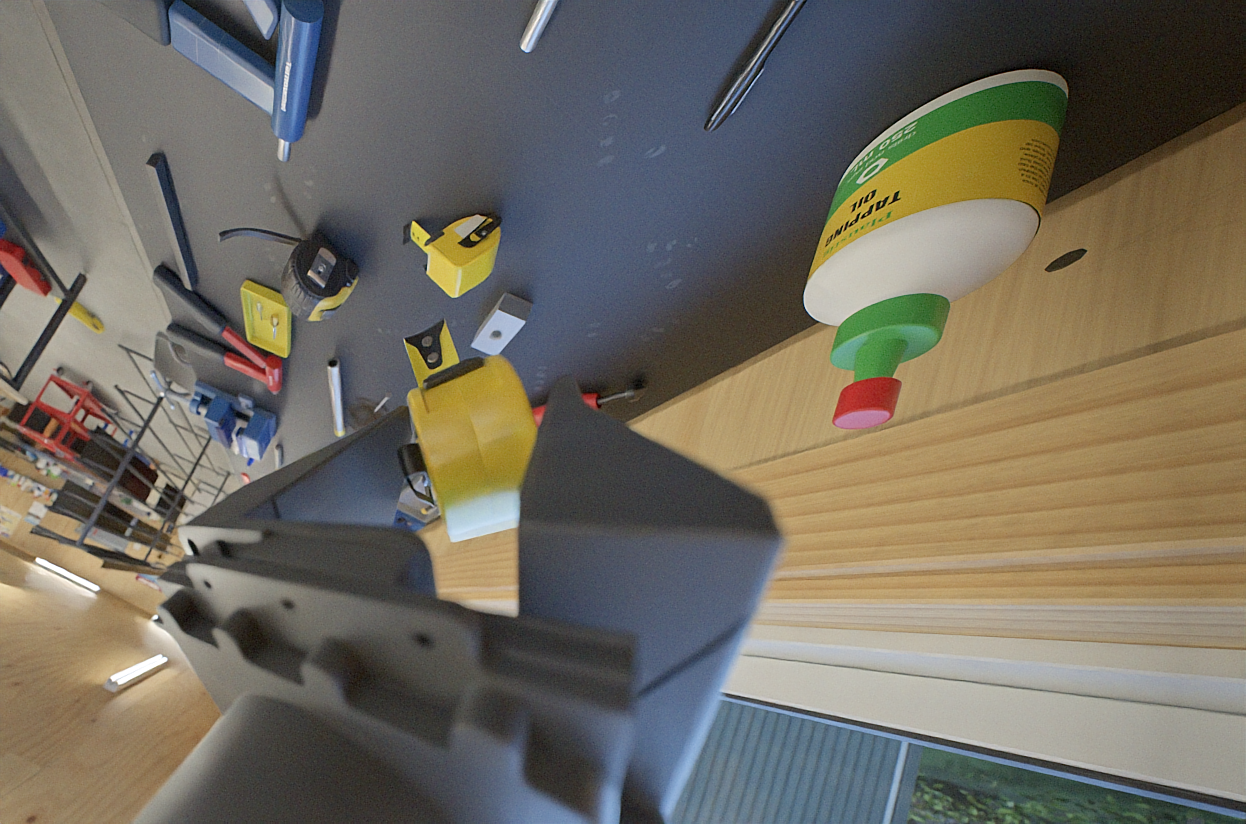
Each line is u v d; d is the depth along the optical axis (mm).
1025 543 149
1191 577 126
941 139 167
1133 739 155
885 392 162
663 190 244
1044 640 166
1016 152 154
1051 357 175
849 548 197
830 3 168
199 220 426
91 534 6797
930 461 183
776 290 264
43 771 1798
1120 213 174
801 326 277
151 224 463
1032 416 161
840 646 224
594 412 65
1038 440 157
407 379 516
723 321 295
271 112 282
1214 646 134
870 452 206
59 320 2149
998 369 188
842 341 177
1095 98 162
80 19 298
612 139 233
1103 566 139
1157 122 161
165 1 253
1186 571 127
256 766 51
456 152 272
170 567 83
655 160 233
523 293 342
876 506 194
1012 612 159
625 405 403
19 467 6967
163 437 4872
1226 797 138
